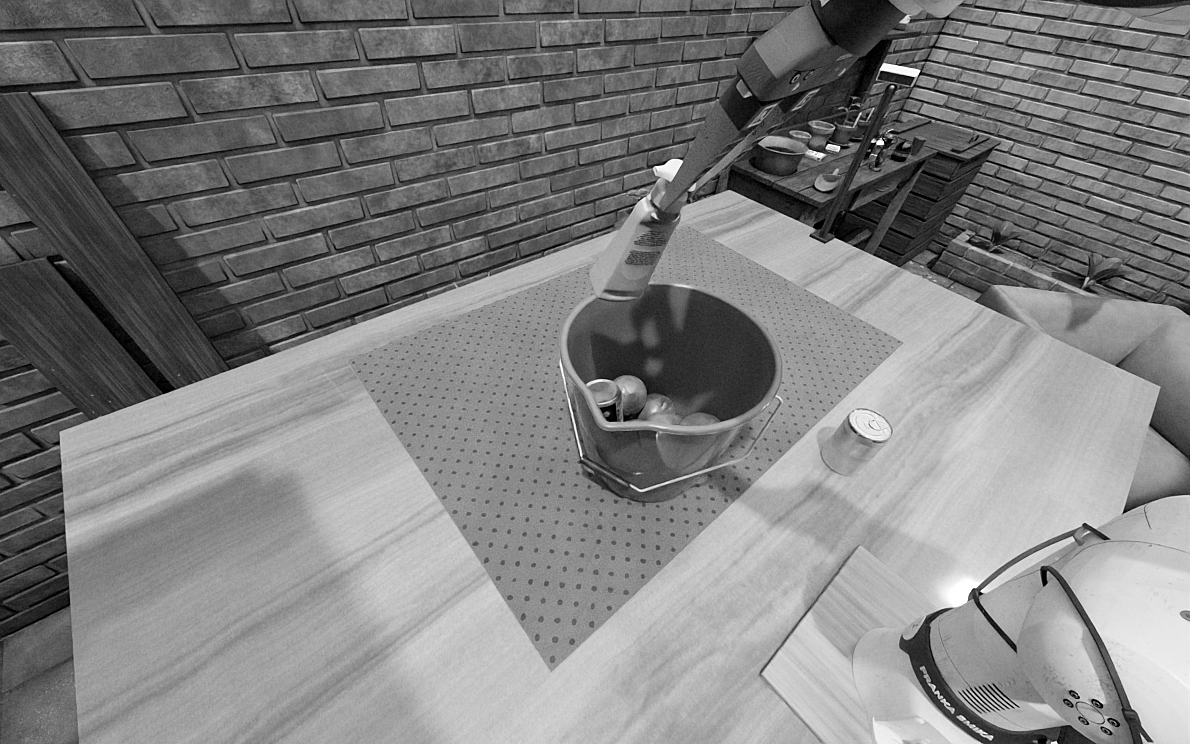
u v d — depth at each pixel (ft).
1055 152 8.706
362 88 3.475
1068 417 3.105
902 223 9.479
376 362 3.015
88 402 3.290
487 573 2.101
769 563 2.231
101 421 2.544
